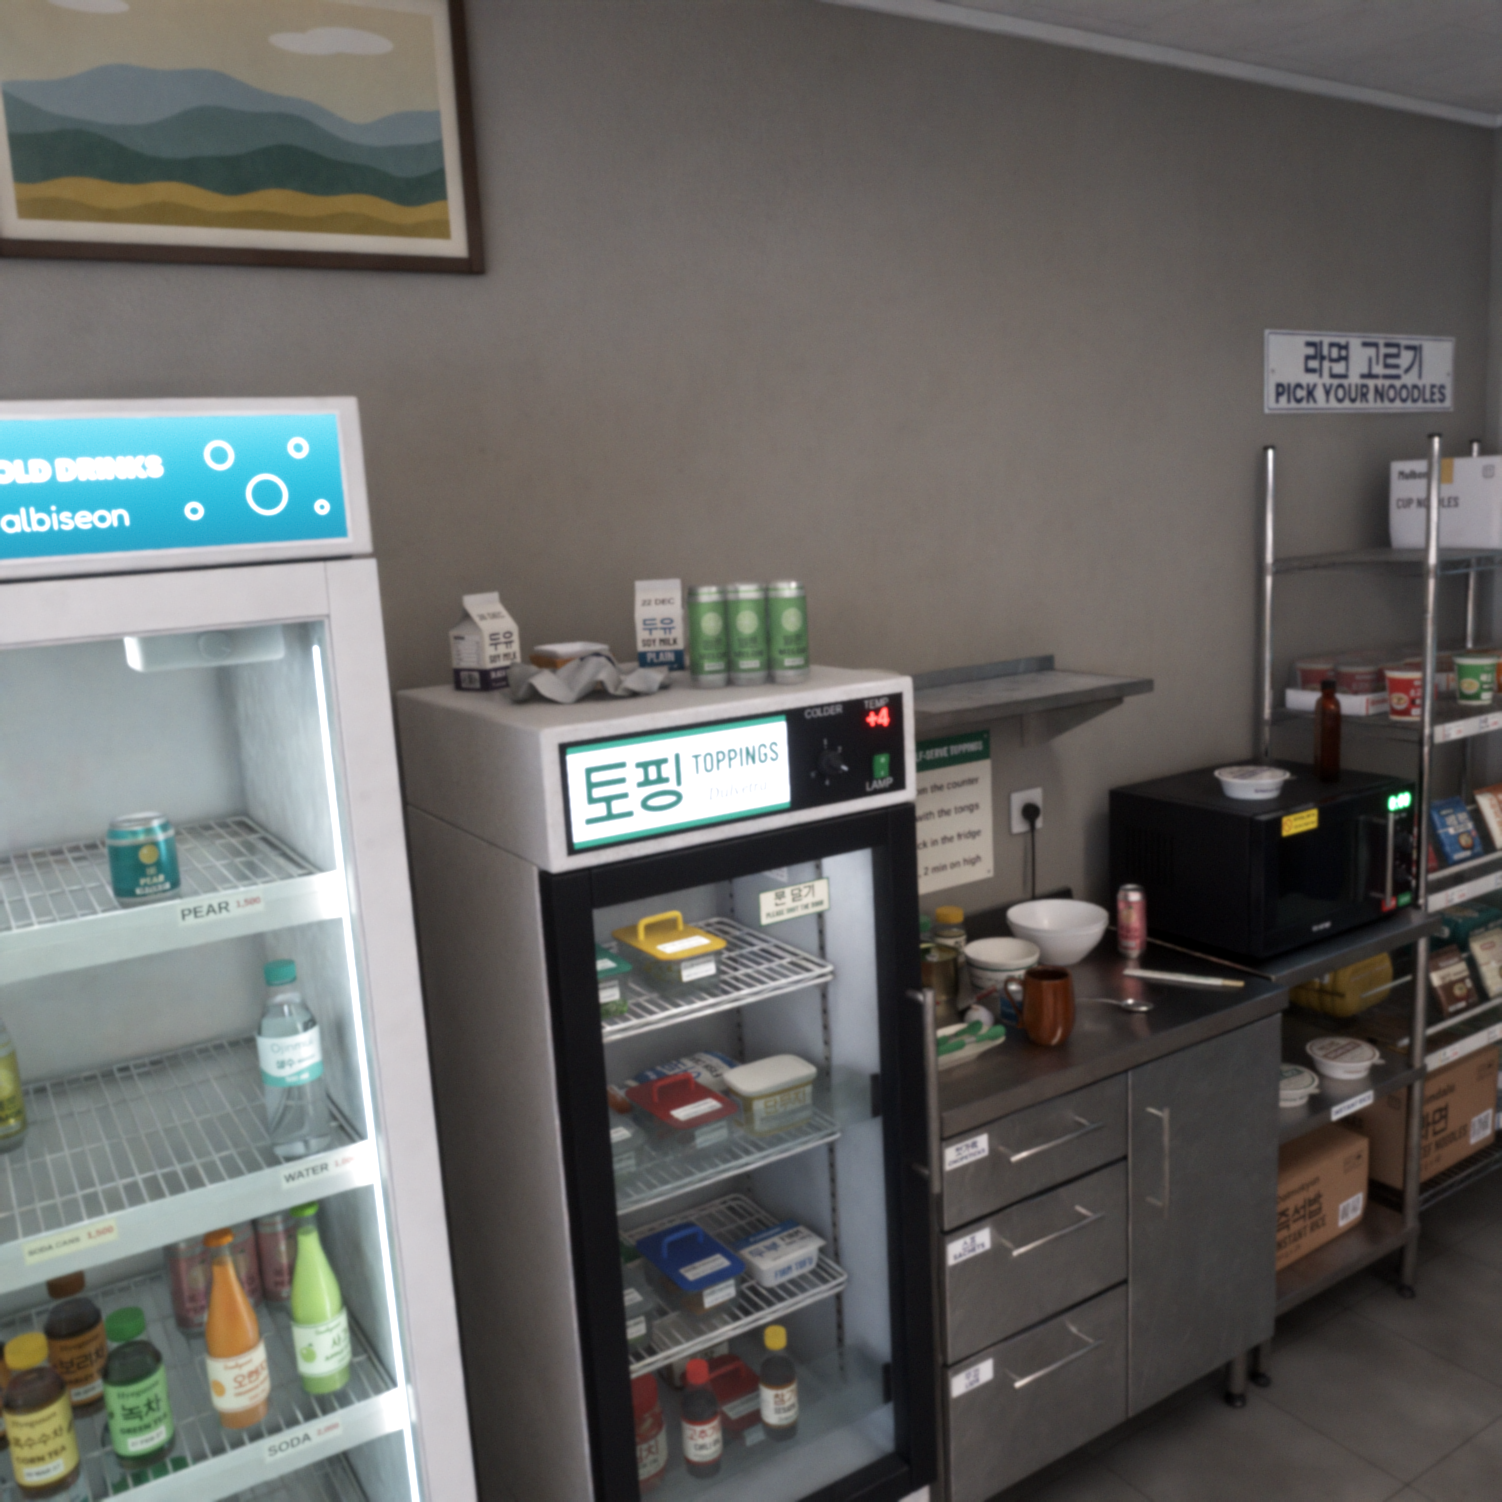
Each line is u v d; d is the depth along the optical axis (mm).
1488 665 3104
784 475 2467
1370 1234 2957
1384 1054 2983
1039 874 2939
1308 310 3197
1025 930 2673
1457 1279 3069
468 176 2071
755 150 2355
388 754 1414
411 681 2142
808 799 1832
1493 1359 2781
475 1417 2283
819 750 1832
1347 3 2609
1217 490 3098
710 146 2307
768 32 2340
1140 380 2924
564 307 2202
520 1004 1802
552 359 2202
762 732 1779
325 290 1999
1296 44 2847
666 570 2361
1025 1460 2293
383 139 2004
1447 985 3231
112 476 1243
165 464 1266
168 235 1865
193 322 1908
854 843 1889
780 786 1805
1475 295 3556
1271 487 3112
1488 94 3290
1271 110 3047
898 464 2602
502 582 2203
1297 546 3277
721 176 2326
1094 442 2872
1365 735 3000
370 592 1383
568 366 2219
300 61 1929
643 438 2307
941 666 2720
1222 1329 2548
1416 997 2890
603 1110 1725
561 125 2162
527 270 2161
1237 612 3187
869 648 2618
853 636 2594
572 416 2233
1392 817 2727
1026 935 2672
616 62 2198
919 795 2725
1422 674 2855
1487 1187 3457
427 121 2036
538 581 2236
